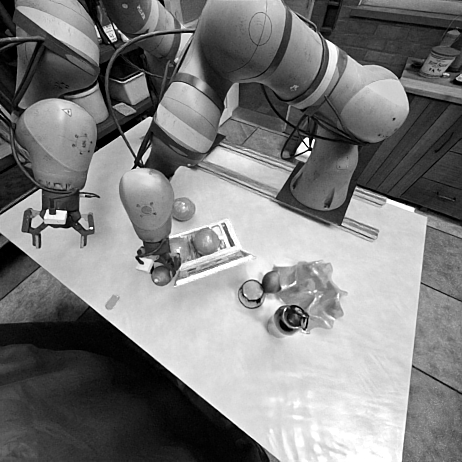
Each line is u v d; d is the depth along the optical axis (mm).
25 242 811
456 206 1662
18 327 798
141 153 456
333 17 1605
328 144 678
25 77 395
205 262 751
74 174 481
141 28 561
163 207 494
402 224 841
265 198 925
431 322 1361
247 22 305
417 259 755
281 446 493
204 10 352
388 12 1426
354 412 526
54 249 792
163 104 400
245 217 868
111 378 802
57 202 486
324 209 818
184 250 681
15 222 865
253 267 744
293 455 485
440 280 1515
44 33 367
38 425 435
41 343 841
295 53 360
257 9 299
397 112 488
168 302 680
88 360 727
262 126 2638
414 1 1414
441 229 1758
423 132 1425
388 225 839
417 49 1510
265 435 504
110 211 892
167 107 393
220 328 635
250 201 916
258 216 870
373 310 660
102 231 836
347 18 1578
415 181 1695
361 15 1499
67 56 400
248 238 811
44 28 372
